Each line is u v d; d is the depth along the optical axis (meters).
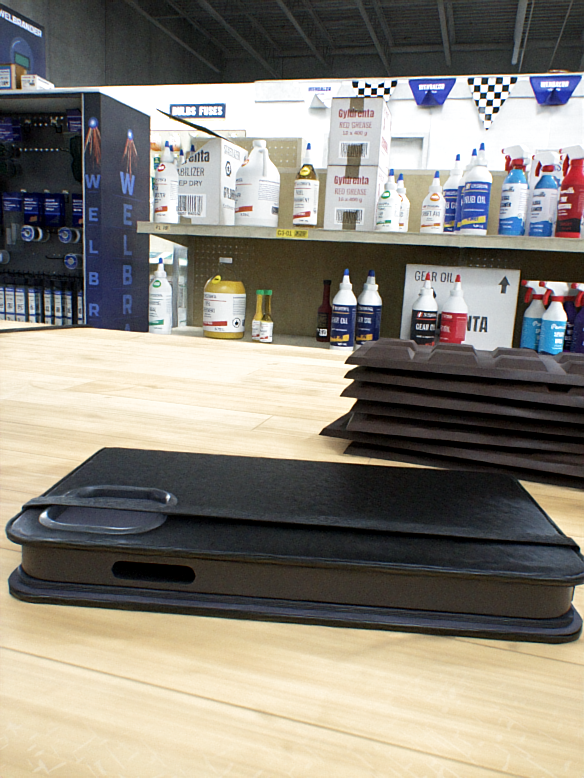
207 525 0.173
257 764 0.115
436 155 5.239
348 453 0.309
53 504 0.178
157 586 0.163
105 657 0.143
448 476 0.226
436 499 0.203
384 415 0.302
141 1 9.957
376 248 2.470
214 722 0.125
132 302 2.561
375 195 2.112
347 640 0.155
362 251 2.487
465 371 0.285
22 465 0.268
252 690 0.135
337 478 0.218
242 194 2.192
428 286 2.074
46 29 7.957
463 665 0.147
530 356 0.312
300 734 0.123
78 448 0.295
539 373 0.279
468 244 1.981
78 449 0.294
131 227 2.495
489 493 0.211
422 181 2.381
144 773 0.111
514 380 0.284
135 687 0.134
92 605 0.162
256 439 0.326
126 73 9.763
